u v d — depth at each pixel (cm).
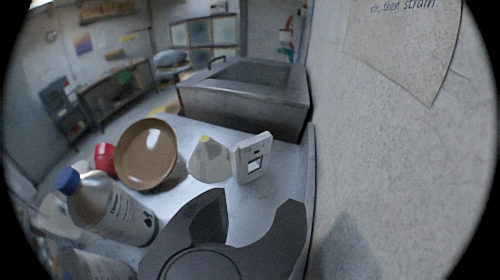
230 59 79.4
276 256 5.1
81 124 129.1
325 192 16.1
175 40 228.6
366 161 9.3
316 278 7.8
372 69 9.9
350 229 7.8
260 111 43.0
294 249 5.4
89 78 148.0
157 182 27.3
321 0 37.9
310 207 17.3
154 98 259.8
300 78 53.6
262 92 40.6
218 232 10.9
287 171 32.7
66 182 6.0
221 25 190.1
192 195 26.8
